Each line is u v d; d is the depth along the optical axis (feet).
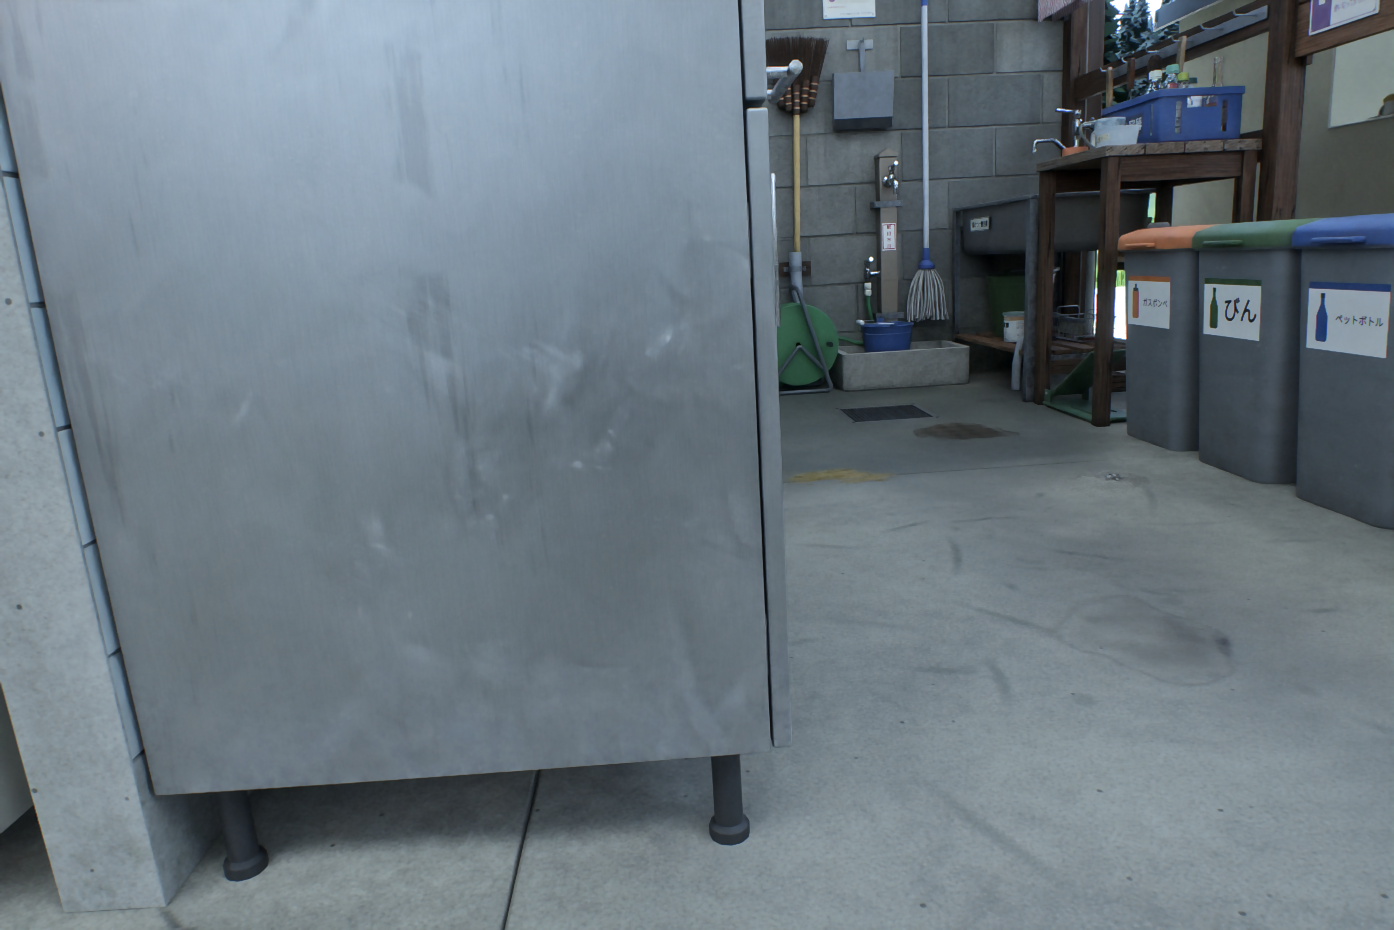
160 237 2.217
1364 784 2.841
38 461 2.294
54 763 2.490
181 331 2.271
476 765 2.589
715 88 2.199
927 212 11.974
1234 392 6.467
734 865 2.671
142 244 2.218
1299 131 7.790
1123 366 9.800
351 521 2.406
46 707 2.450
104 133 2.155
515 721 2.562
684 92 2.198
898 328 11.533
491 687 2.535
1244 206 8.095
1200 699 3.443
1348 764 2.955
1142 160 7.989
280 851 2.854
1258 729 3.206
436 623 2.483
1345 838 2.595
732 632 2.530
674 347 2.340
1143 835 2.680
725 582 2.495
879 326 11.540
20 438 2.279
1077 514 5.863
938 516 6.009
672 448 2.401
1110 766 3.046
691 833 2.835
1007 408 9.745
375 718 2.540
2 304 2.201
